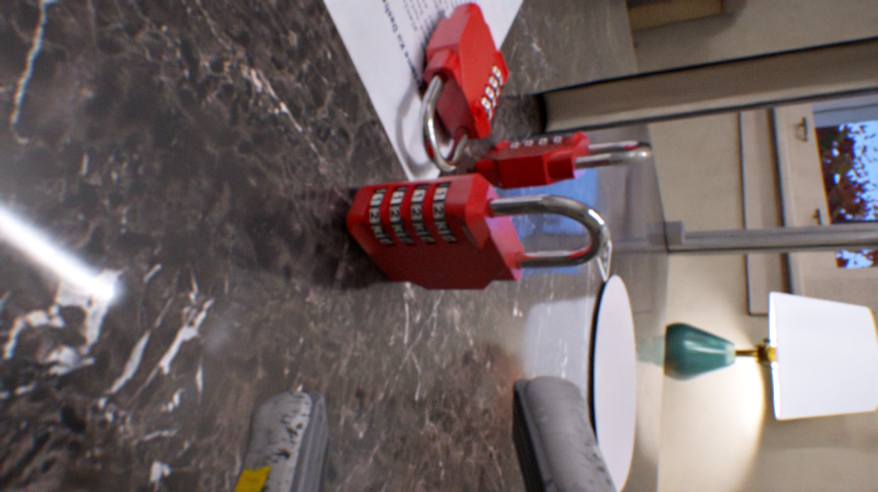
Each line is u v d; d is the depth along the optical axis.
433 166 0.234
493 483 0.297
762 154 1.756
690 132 1.954
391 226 0.188
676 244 0.985
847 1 2.092
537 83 0.390
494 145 0.317
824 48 0.314
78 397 0.116
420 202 0.183
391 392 0.216
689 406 1.364
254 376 0.157
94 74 0.122
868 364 1.057
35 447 0.109
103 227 0.122
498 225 0.185
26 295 0.108
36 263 0.110
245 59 0.159
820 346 1.083
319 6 0.188
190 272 0.140
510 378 0.324
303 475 0.100
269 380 0.162
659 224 0.921
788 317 1.123
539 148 0.289
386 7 0.224
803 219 1.577
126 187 0.127
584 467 0.098
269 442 0.105
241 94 0.157
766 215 1.610
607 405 0.522
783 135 1.723
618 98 0.370
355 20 0.206
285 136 0.172
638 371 0.692
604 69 0.590
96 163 0.121
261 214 0.162
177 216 0.138
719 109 0.354
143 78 0.132
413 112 0.239
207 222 0.146
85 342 0.118
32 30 0.111
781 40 2.087
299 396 0.114
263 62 0.165
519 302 0.342
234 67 0.156
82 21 0.120
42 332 0.110
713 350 1.226
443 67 0.234
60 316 0.114
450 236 0.183
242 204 0.156
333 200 0.191
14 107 0.108
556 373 0.401
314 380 0.179
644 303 0.754
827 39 2.002
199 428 0.141
